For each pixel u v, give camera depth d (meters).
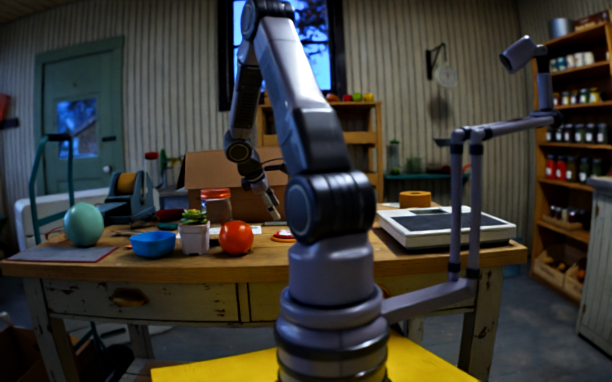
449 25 3.217
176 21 3.179
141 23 3.173
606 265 1.624
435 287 0.623
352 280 0.508
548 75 0.684
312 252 0.509
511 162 3.392
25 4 2.831
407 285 0.884
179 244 1.019
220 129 3.319
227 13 3.213
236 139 0.820
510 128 0.608
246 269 0.827
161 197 2.866
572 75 2.275
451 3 3.188
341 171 0.539
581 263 2.332
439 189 3.415
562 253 2.787
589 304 1.748
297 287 0.526
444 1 3.184
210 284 0.877
